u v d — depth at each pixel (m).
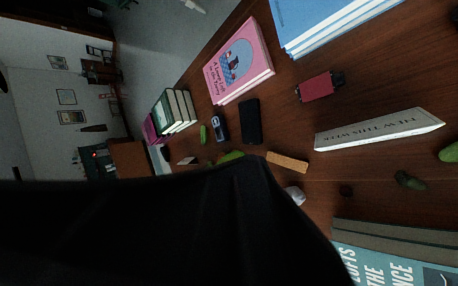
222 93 0.409
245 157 0.086
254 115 0.393
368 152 0.249
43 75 4.146
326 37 0.247
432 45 0.173
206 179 0.060
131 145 3.827
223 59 0.378
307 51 0.279
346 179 0.283
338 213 0.307
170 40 1.955
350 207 0.288
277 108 0.355
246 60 0.329
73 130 4.460
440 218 0.198
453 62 0.163
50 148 4.001
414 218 0.221
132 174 3.696
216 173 0.065
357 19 0.213
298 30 0.212
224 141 0.491
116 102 5.535
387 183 0.239
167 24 1.921
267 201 0.057
